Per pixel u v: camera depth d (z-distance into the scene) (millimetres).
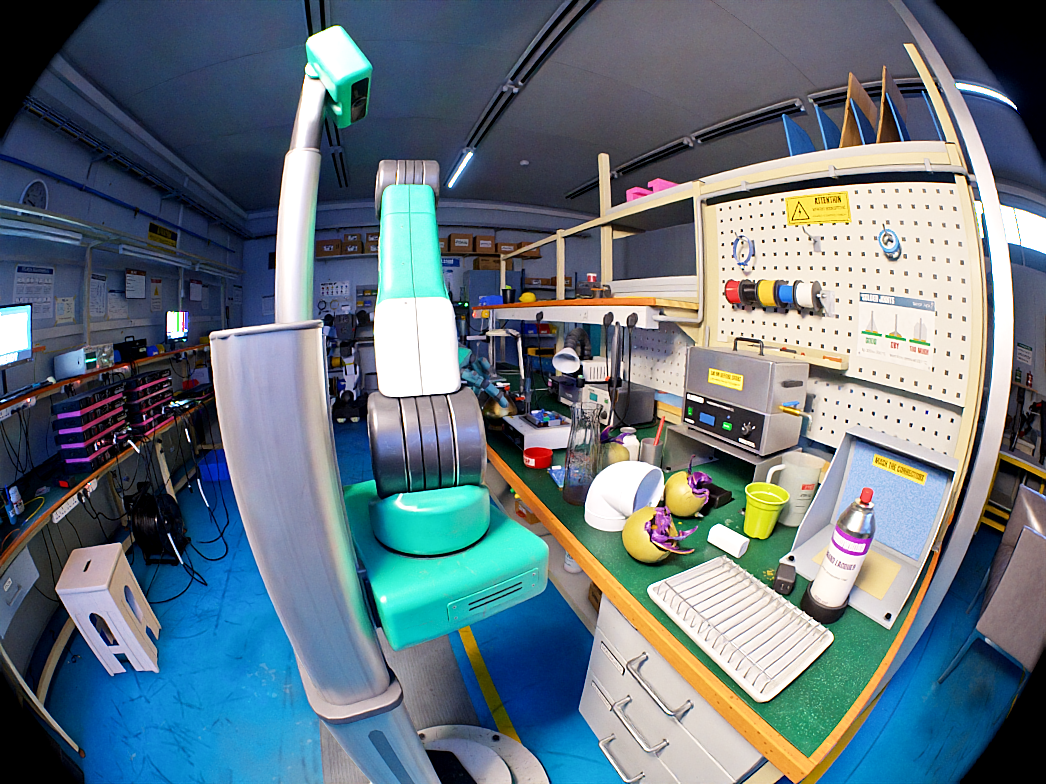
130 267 1622
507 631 1317
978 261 248
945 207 290
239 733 613
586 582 1419
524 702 973
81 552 625
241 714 692
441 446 358
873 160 429
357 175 3786
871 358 572
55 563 653
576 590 1373
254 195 3603
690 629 388
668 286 1293
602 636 608
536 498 808
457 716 901
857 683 222
